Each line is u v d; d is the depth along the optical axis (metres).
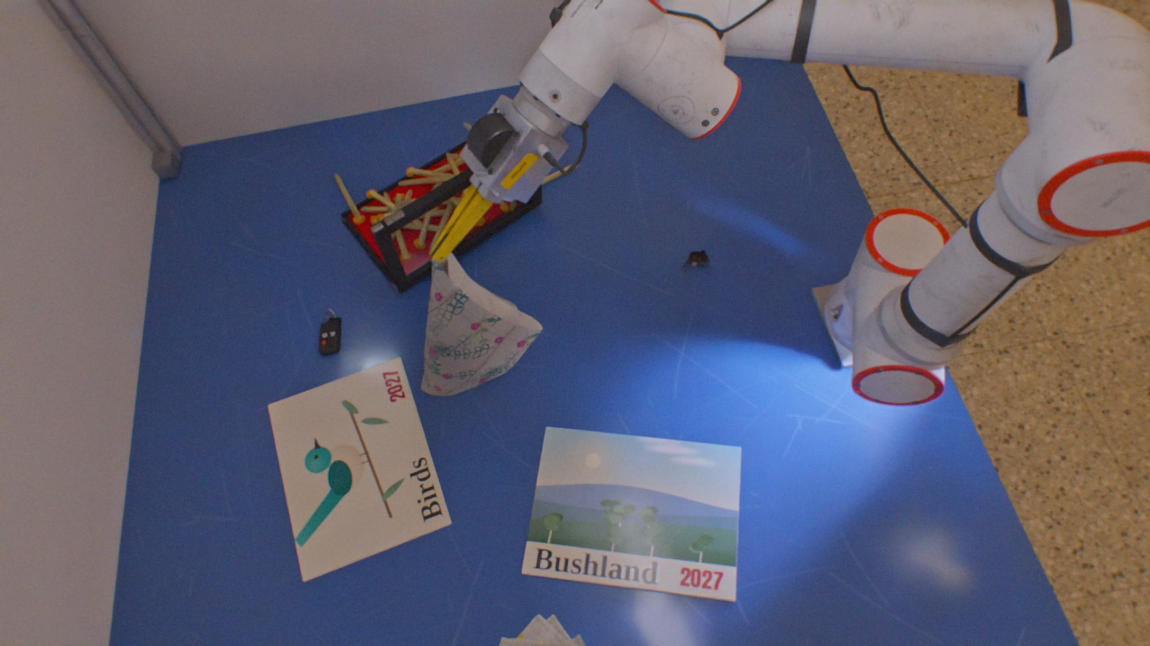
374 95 1.622
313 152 1.611
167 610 1.171
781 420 1.254
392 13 1.470
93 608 1.132
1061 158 0.713
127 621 1.167
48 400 1.122
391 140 1.613
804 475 1.208
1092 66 0.733
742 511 1.186
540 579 1.157
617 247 1.442
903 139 2.435
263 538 1.216
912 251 1.128
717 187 1.495
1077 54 0.749
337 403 1.316
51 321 1.164
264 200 1.555
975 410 1.984
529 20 1.538
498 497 1.223
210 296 1.449
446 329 0.978
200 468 1.281
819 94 2.552
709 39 0.820
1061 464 1.902
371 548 1.190
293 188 1.566
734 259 1.412
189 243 1.514
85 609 1.114
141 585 1.192
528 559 1.166
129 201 1.462
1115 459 1.899
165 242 1.520
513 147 0.798
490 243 1.466
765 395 1.277
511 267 1.436
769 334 1.332
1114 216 0.739
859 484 1.195
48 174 1.227
